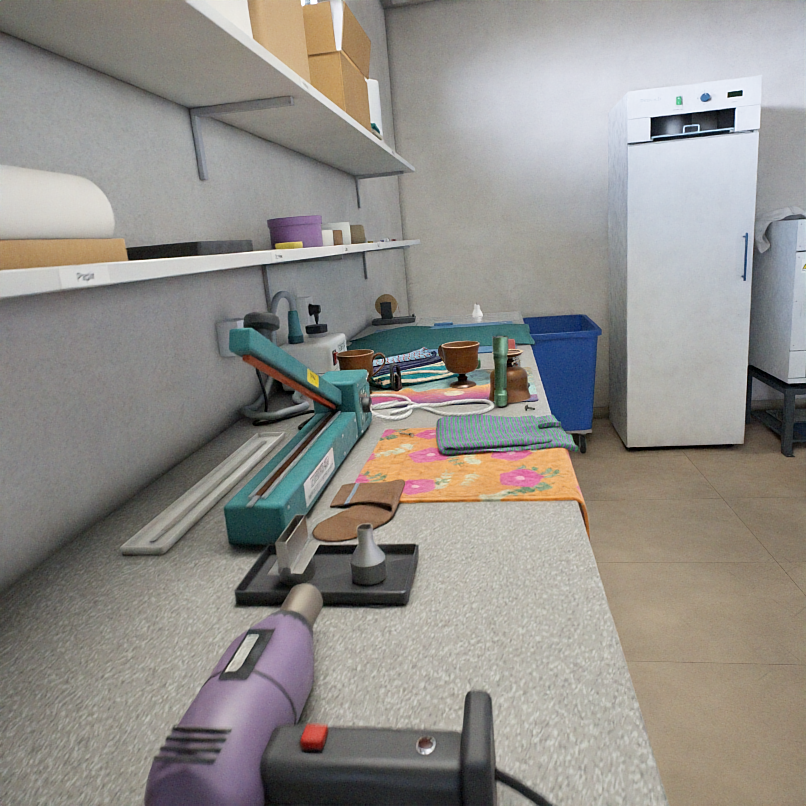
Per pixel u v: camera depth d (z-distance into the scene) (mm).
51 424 887
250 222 1636
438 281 4294
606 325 4206
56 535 887
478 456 1081
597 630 597
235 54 1002
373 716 514
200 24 862
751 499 2931
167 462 1183
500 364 1375
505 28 3860
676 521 2781
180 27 867
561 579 689
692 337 3440
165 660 609
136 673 594
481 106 3986
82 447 949
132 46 926
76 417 939
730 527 2687
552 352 3543
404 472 1037
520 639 594
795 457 3377
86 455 957
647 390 3545
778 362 3436
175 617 681
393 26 3946
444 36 3919
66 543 906
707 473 3268
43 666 617
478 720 396
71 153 956
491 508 882
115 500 1022
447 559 753
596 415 4354
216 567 783
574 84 3880
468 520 851
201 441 1318
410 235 4245
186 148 1314
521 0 3811
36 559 848
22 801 462
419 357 1770
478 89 3965
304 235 1497
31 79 881
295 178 2022
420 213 4200
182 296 1268
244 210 1601
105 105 1046
